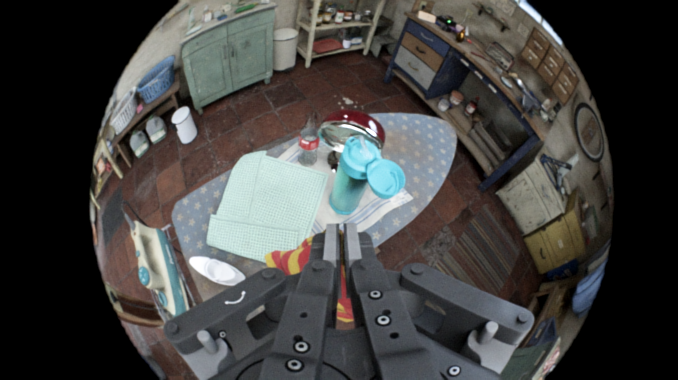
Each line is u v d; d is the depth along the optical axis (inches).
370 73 88.49
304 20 71.01
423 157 29.40
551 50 29.84
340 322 50.83
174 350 35.25
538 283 64.19
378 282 3.22
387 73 83.48
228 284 18.72
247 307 2.71
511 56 48.88
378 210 25.24
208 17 38.82
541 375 15.82
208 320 2.26
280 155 25.80
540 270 64.32
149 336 32.70
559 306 41.39
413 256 60.75
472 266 62.28
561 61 28.39
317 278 3.32
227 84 63.25
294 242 22.14
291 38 67.14
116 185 47.66
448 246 63.73
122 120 35.69
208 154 61.36
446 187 71.74
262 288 3.03
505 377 26.81
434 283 3.11
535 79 49.63
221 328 2.34
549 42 27.90
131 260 41.43
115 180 48.04
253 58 61.40
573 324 27.76
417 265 3.46
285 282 3.32
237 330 2.57
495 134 77.78
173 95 49.96
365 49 91.67
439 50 58.21
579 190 48.77
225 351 2.12
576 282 41.46
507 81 48.10
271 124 69.37
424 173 28.40
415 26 58.81
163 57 42.37
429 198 27.18
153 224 48.89
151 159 56.14
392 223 24.97
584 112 33.02
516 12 34.08
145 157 55.72
